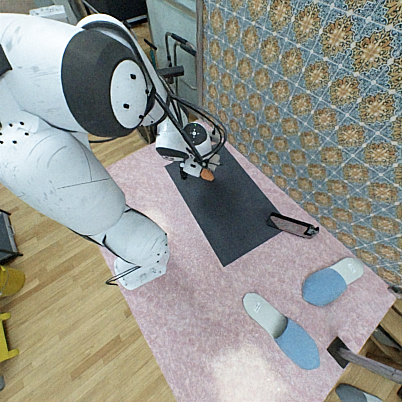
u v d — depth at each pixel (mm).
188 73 1749
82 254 1485
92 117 184
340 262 729
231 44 676
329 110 535
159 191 896
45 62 165
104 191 281
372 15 375
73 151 223
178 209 852
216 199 874
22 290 1365
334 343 613
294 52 525
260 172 947
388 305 673
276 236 793
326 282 659
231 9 603
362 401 1049
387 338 1017
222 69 777
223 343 623
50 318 1284
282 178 849
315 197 754
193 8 1228
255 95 715
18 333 1245
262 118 750
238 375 585
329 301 649
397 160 472
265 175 937
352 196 623
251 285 704
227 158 988
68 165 218
